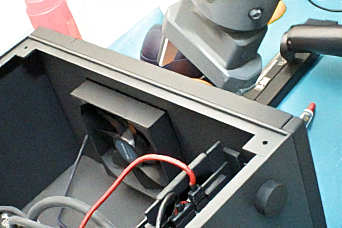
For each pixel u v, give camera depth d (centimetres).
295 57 93.6
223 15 69.5
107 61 73.1
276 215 57.8
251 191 56.3
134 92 72.0
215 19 70.2
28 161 86.9
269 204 56.6
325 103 88.0
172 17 77.5
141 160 63.9
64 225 83.0
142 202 83.5
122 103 72.7
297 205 61.8
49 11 91.4
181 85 66.7
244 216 56.6
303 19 102.6
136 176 79.2
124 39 111.5
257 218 58.0
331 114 86.3
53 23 92.4
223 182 64.6
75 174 90.4
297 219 62.5
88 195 86.9
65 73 80.8
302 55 93.5
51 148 88.8
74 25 95.1
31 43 80.8
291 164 59.3
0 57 80.0
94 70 73.1
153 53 92.3
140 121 69.7
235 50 72.7
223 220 54.8
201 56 76.1
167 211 65.2
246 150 58.6
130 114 71.0
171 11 78.1
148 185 79.2
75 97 76.2
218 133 65.6
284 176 59.0
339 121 85.0
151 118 69.6
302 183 61.3
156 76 68.8
